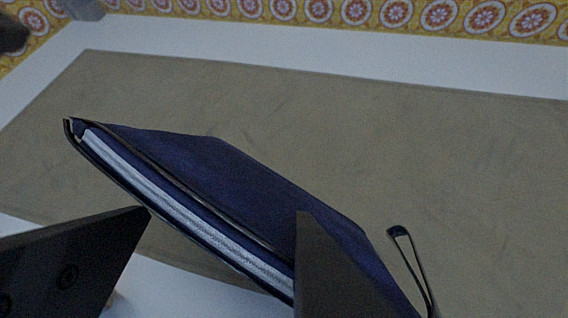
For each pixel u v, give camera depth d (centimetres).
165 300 25.7
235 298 25.3
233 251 10.6
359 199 29.6
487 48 41.8
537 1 36.4
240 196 14.1
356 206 29.2
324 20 47.1
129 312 25.4
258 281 10.8
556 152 30.7
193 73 44.5
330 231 16.1
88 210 31.8
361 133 34.6
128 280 27.0
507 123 33.5
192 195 11.6
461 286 24.1
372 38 45.7
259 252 10.8
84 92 44.2
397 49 43.5
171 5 52.8
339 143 34.0
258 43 47.7
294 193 19.9
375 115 36.1
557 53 39.8
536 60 39.4
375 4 42.5
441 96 37.0
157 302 25.7
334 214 21.4
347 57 43.5
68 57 50.6
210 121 38.1
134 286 26.6
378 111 36.4
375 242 26.9
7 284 6.5
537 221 26.6
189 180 12.7
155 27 53.9
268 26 50.5
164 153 14.3
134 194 11.6
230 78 42.9
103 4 57.1
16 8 48.8
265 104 39.0
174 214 11.0
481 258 25.3
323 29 48.4
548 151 30.9
